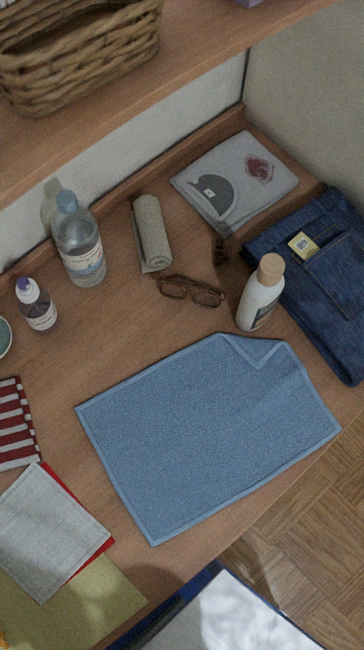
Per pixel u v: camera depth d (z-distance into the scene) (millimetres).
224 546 873
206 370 989
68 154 526
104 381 983
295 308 1008
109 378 985
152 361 999
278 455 931
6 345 989
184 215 1116
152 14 507
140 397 968
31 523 877
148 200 1065
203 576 1434
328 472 1764
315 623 1558
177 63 568
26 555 854
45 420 952
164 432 945
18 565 846
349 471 1765
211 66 586
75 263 946
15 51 567
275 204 1132
